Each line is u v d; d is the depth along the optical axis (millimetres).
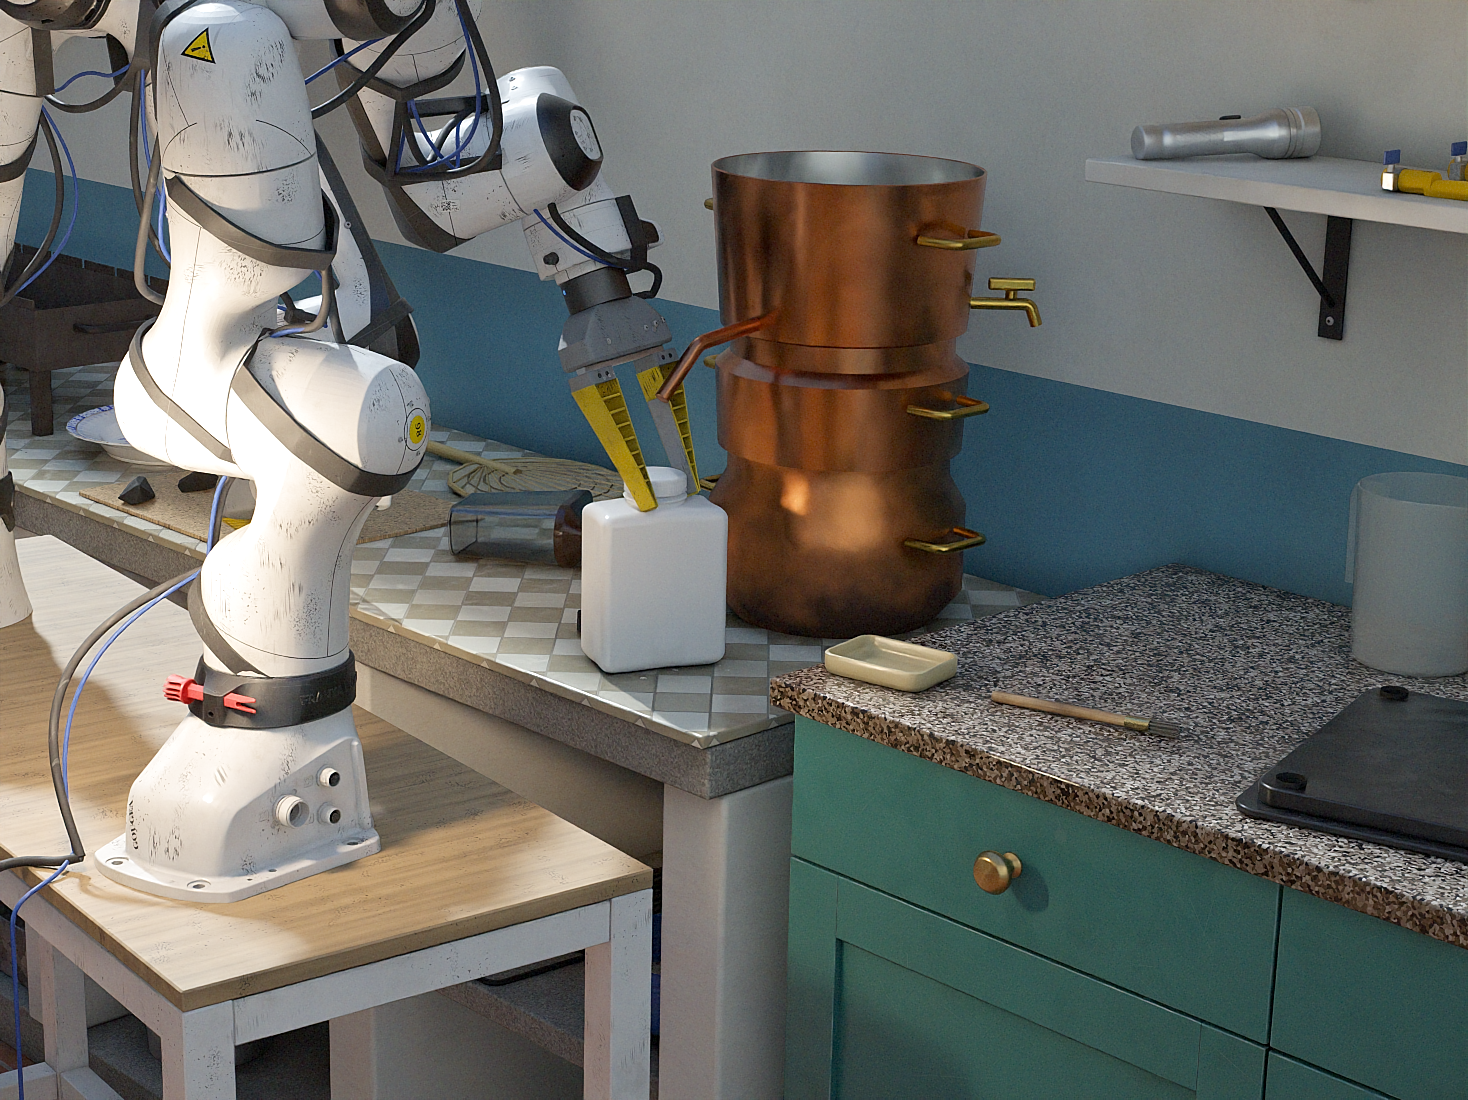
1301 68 2302
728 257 2411
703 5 2830
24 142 2415
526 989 2562
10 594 2519
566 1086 2897
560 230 2281
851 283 2347
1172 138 2225
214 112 1797
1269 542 2412
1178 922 1874
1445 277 2234
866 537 2411
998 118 2559
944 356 2434
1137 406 2496
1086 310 2521
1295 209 2094
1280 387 2375
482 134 2199
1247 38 2337
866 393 2376
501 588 2598
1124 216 2469
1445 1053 1728
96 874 1929
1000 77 2549
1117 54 2443
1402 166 2234
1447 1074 1730
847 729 2066
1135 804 1866
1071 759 1948
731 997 2280
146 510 2840
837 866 2123
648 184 2942
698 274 2908
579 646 2420
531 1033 2513
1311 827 1817
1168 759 1953
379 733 2242
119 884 1911
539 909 1907
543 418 3148
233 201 1819
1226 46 2354
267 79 1803
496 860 1972
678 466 2357
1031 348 2579
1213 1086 1877
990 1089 2051
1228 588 2405
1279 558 2407
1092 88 2470
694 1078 2313
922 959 2070
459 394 3260
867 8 2659
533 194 2206
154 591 1995
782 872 2293
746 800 2240
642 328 2331
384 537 2766
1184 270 2429
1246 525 2428
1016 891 1984
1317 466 2360
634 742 2263
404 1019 2706
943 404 2423
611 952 1960
